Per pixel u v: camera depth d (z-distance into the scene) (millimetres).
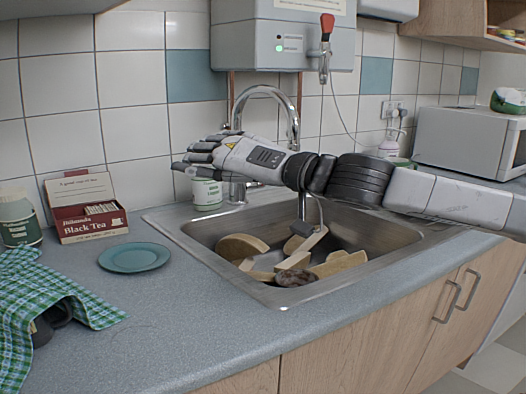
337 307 573
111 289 610
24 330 397
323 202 1052
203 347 482
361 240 977
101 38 741
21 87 694
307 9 785
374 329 678
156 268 681
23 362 411
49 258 701
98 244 767
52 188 788
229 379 499
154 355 462
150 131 896
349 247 1013
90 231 780
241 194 978
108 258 694
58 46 699
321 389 676
